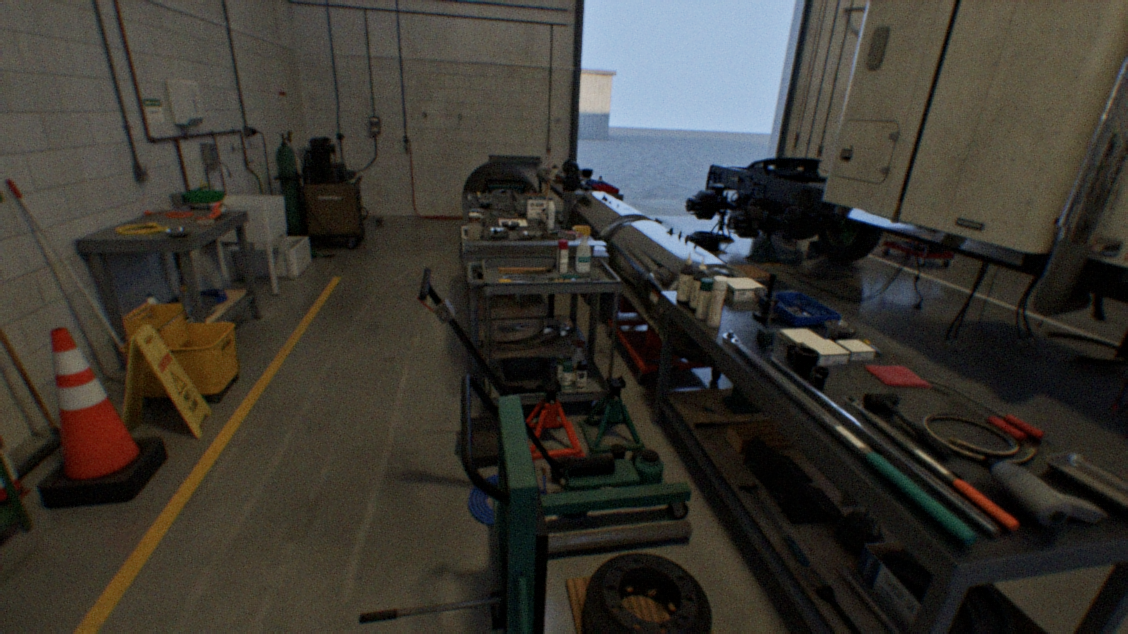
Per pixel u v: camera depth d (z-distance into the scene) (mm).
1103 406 3645
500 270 3098
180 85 4178
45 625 1808
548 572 2116
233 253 5269
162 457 2613
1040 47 2922
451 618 1906
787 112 9348
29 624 1809
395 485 2557
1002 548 1224
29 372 2784
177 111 4241
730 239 8098
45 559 2061
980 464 1531
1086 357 4285
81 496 2312
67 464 2327
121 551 2114
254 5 6049
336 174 7121
